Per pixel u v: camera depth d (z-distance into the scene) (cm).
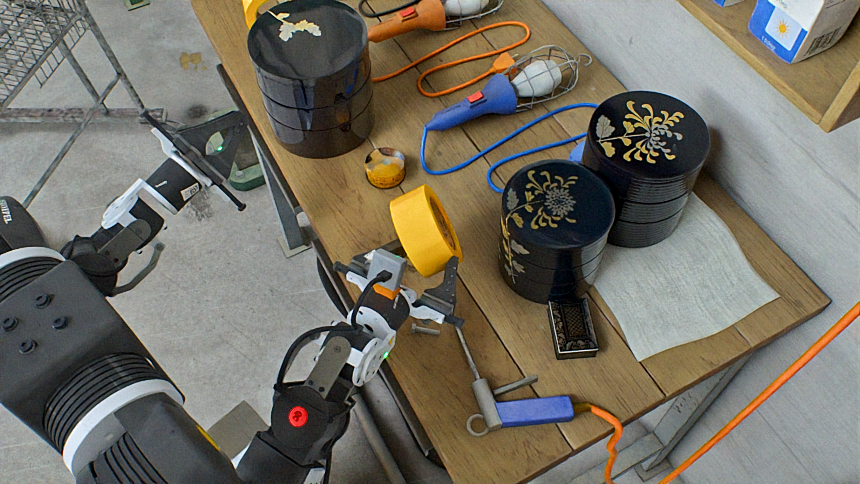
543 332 103.2
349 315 84.5
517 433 95.2
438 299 87.4
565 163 100.2
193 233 215.9
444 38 136.9
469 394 98.2
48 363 59.4
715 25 70.3
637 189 99.1
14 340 60.5
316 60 107.9
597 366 100.3
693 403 140.8
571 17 136.1
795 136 99.3
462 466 92.9
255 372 191.4
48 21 197.4
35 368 59.1
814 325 111.3
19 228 70.5
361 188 117.6
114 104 245.0
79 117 225.2
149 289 205.5
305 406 76.5
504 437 94.9
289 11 114.0
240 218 218.7
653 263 109.2
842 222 98.1
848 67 66.6
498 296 106.4
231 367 192.2
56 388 60.5
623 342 102.2
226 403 186.8
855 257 98.6
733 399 140.2
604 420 96.1
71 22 185.7
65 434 59.6
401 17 131.9
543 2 142.7
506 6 141.7
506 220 96.2
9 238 69.2
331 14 113.5
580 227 94.1
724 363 100.5
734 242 111.1
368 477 176.1
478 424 95.9
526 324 103.9
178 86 249.4
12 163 231.4
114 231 90.6
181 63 255.6
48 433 61.8
